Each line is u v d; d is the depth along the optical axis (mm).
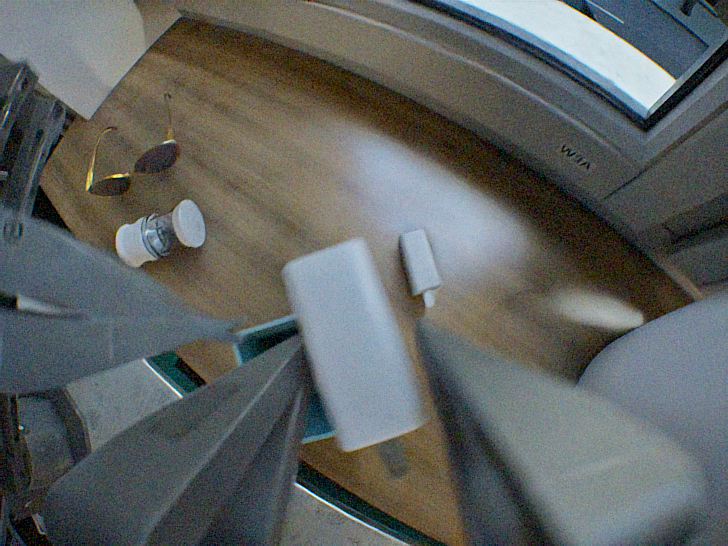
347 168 331
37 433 261
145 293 71
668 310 272
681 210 185
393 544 270
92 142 382
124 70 402
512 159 318
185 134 361
